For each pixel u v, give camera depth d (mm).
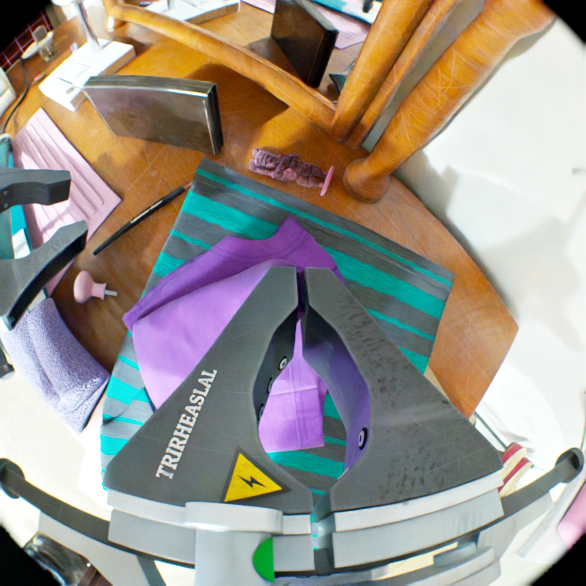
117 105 182
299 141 273
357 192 262
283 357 91
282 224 245
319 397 229
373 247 265
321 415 232
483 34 73
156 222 242
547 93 103
